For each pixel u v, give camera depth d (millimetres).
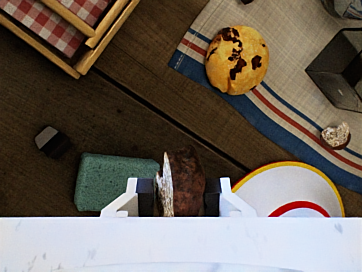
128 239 225
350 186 732
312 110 687
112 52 577
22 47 541
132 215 272
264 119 662
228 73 605
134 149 606
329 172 714
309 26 664
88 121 580
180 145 626
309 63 673
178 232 229
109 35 510
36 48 504
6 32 533
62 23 525
